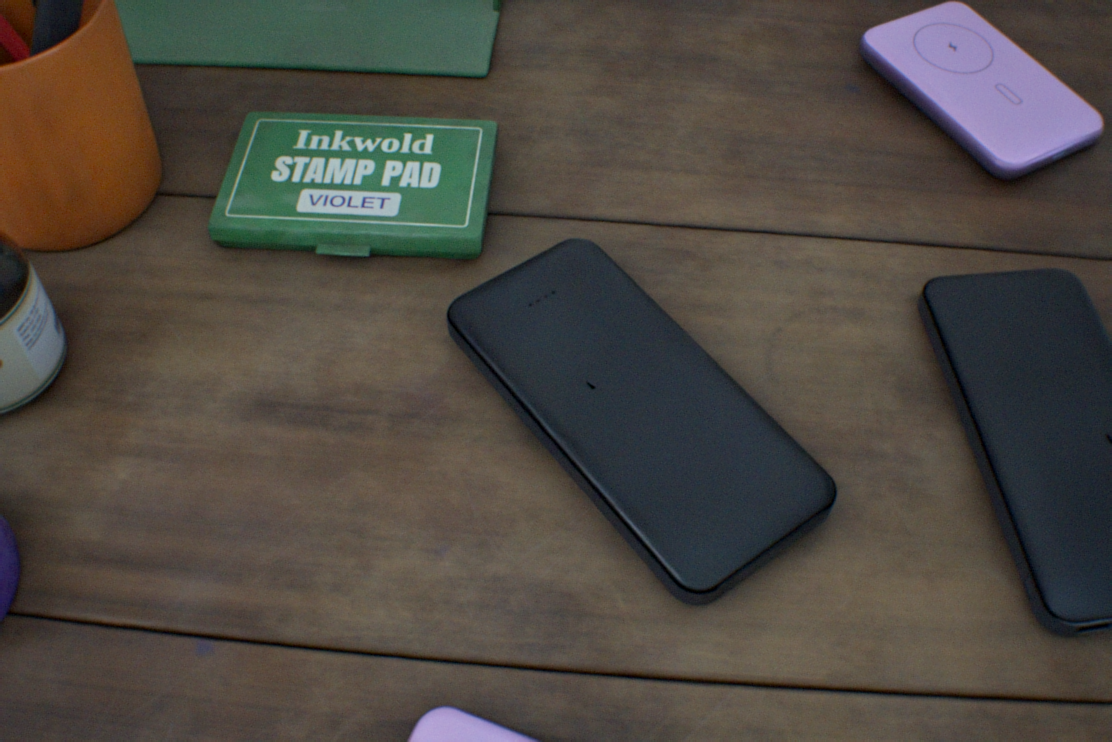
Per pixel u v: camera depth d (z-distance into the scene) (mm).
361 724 349
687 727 349
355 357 437
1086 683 356
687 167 503
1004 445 394
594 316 428
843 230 480
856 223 483
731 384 411
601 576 381
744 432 396
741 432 396
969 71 524
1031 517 376
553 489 402
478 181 475
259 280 461
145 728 346
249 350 439
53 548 385
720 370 415
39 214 451
